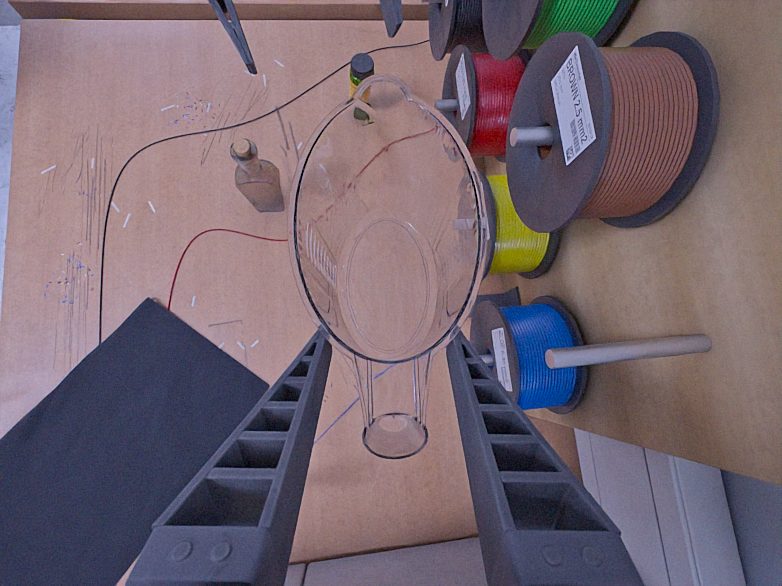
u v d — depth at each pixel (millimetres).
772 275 205
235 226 536
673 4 250
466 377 150
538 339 367
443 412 520
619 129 220
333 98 584
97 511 458
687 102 222
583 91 223
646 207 264
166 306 509
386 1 200
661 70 224
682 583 337
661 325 280
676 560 342
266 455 125
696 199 245
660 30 261
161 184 536
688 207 251
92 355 481
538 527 119
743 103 212
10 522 447
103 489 462
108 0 576
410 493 498
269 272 530
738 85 214
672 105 221
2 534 444
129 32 571
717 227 233
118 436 474
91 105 546
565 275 397
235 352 507
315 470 492
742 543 335
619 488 410
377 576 418
